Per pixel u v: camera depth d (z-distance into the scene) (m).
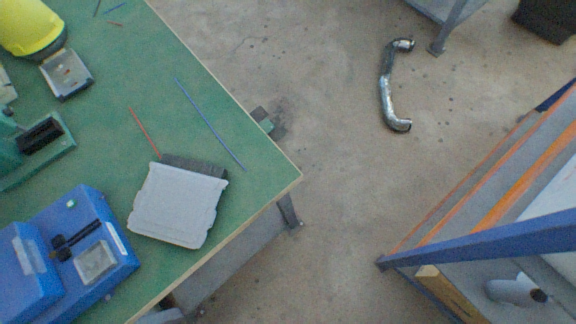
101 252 0.657
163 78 0.943
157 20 1.050
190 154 0.828
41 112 0.919
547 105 1.531
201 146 0.836
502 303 0.850
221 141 0.833
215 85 0.919
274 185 0.776
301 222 1.552
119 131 0.873
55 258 0.661
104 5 1.099
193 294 1.290
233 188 0.780
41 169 0.833
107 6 1.096
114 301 0.687
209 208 0.725
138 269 0.712
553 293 0.552
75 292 0.629
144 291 0.692
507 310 0.886
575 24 1.729
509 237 0.468
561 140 0.683
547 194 0.585
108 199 0.789
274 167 0.796
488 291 0.889
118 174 0.817
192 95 0.909
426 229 1.385
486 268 0.935
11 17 0.898
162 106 0.899
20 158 0.818
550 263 0.564
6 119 0.725
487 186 1.039
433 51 1.962
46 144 0.843
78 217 0.696
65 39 1.031
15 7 0.902
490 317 0.882
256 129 0.847
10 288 0.583
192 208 0.723
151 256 0.723
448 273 0.936
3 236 0.627
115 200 0.787
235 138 0.839
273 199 0.764
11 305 0.571
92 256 0.655
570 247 0.378
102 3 1.104
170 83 0.933
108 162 0.834
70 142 0.845
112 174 0.818
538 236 0.413
